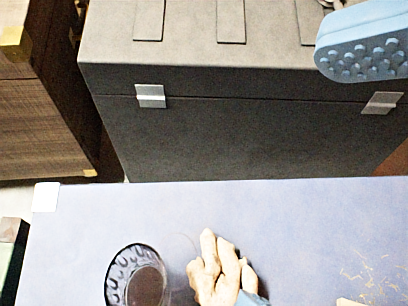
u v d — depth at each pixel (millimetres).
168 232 486
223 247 451
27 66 648
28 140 870
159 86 699
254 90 706
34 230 485
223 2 710
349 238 486
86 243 478
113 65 652
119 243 479
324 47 88
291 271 465
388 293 455
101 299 447
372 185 522
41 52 692
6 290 557
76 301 446
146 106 760
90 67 659
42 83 693
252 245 480
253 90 706
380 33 73
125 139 891
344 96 715
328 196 513
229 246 454
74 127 872
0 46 600
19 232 588
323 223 495
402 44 73
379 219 499
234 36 669
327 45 86
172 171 1050
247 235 486
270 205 506
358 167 995
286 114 776
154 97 727
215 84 692
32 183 1179
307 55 658
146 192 512
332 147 899
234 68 651
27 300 445
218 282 441
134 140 894
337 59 89
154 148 928
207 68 653
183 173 1061
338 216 500
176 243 480
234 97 730
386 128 815
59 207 500
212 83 690
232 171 1039
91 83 700
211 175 1068
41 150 917
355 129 822
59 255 470
